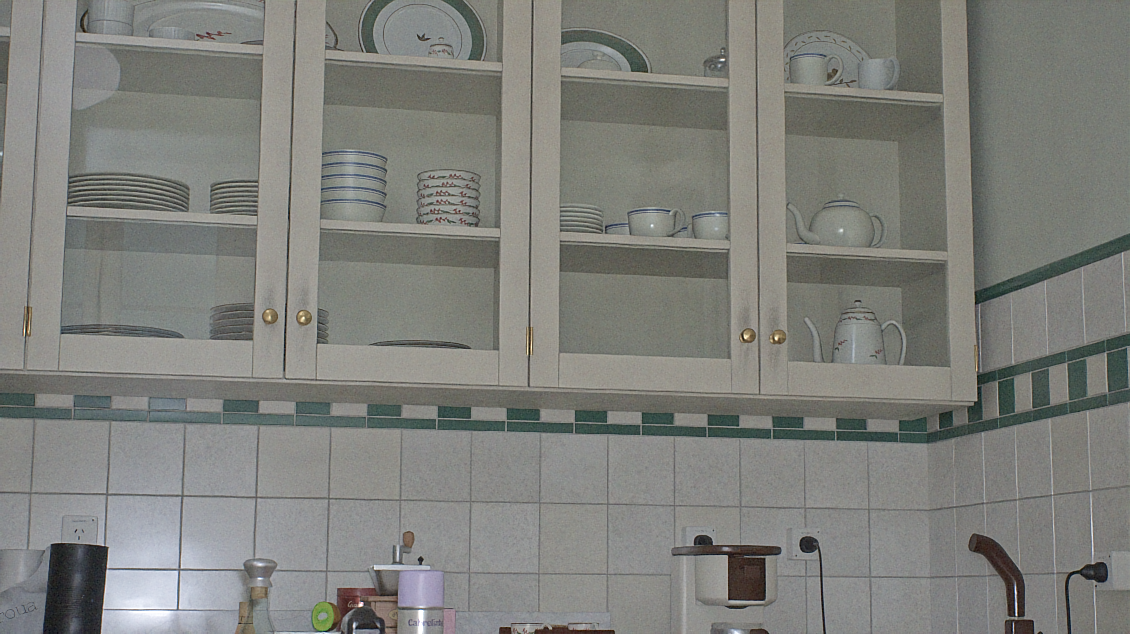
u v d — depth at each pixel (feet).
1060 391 11.704
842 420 13.577
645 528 13.124
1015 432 12.300
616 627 12.968
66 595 10.514
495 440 12.983
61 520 12.254
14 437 12.269
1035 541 11.949
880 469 13.584
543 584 12.902
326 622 11.092
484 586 12.808
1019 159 12.453
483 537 12.858
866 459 13.572
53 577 10.571
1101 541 11.121
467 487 12.888
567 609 12.911
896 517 13.554
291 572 12.533
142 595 12.295
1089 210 11.483
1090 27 11.567
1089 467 11.305
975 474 12.860
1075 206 11.662
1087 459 11.331
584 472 13.088
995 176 12.802
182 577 12.369
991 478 12.613
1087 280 11.422
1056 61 11.992
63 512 12.264
